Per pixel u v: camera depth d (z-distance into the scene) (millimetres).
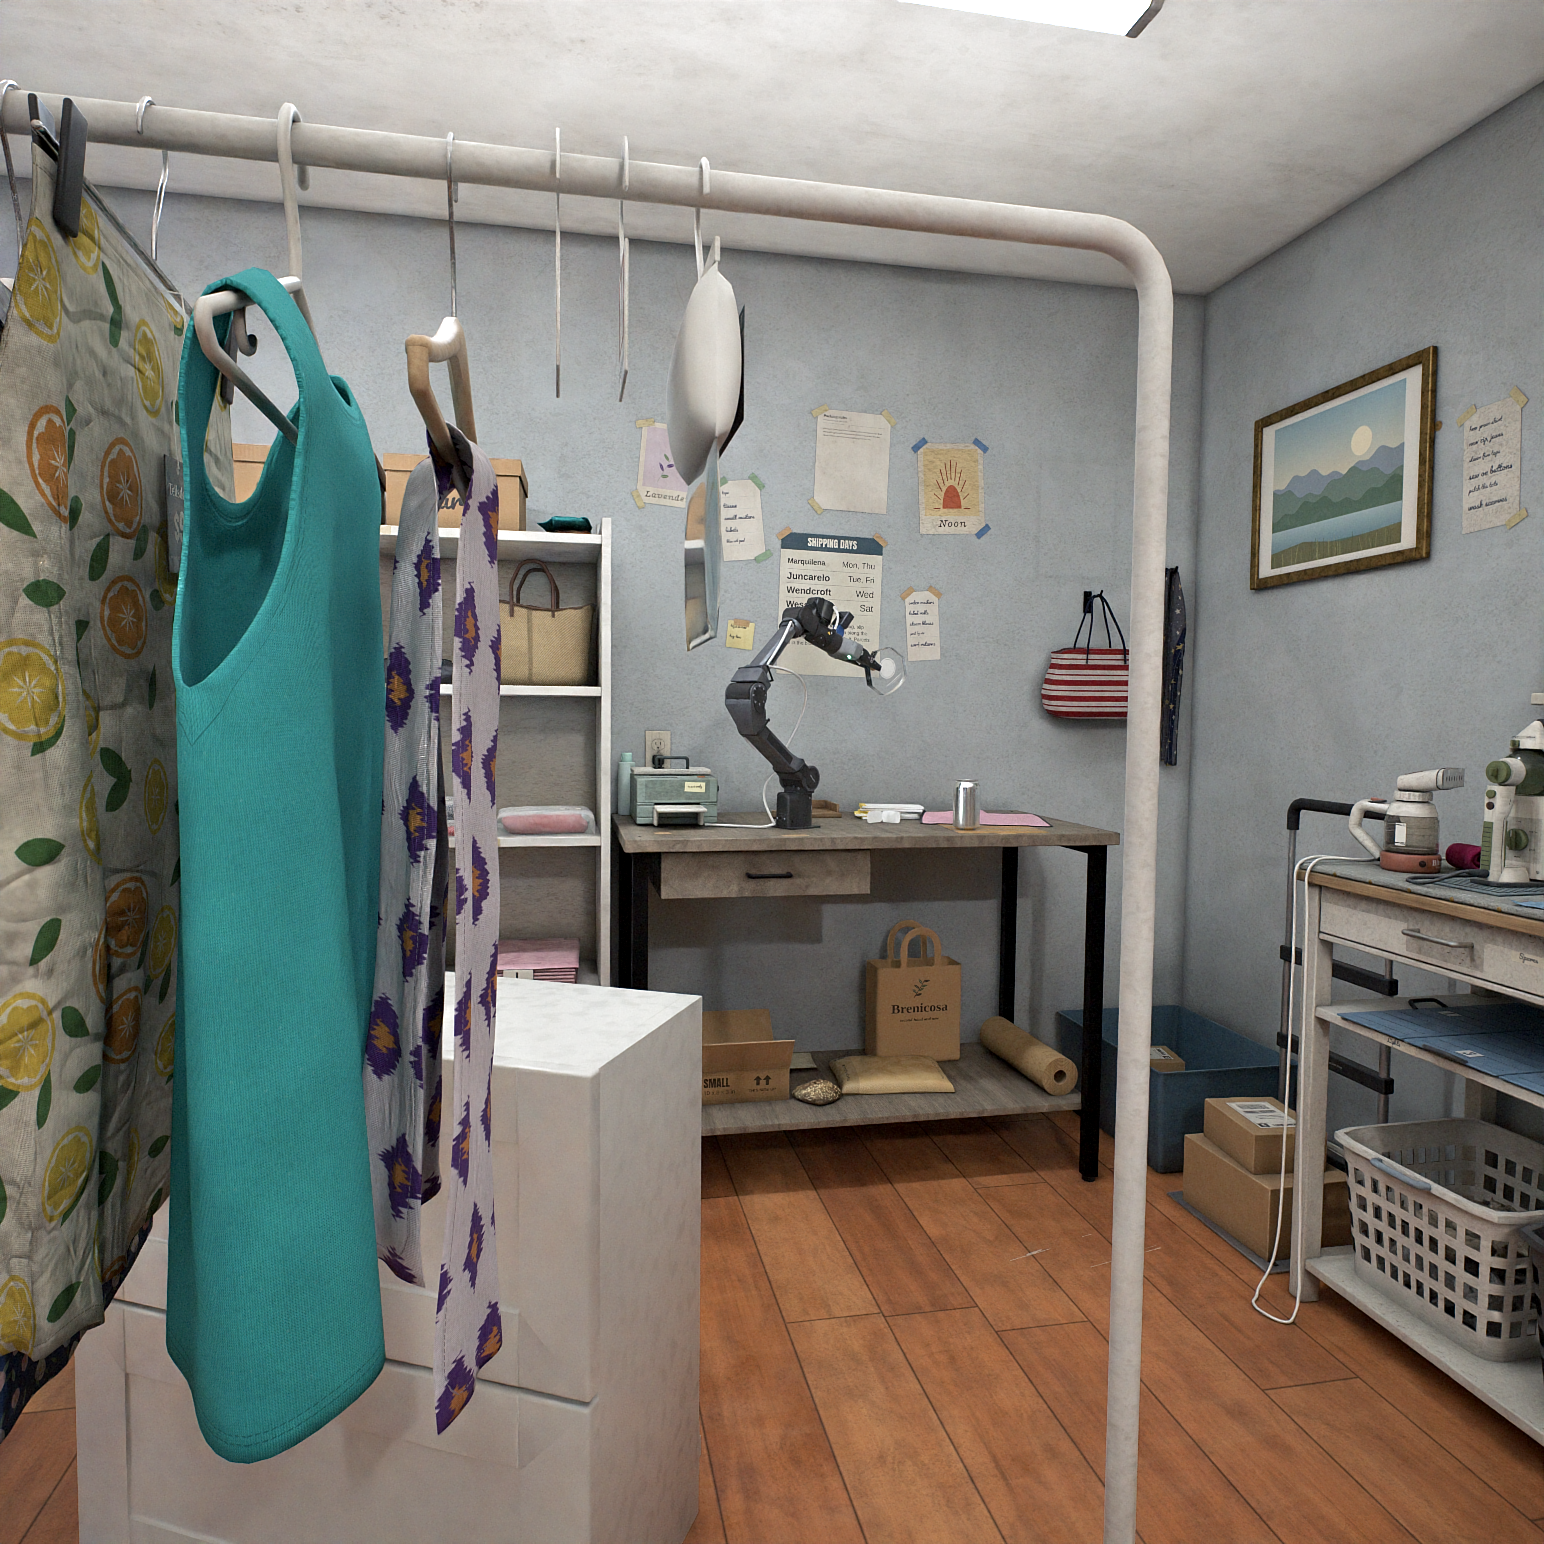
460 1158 658
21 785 501
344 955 596
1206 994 3236
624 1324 1291
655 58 2092
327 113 2300
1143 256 817
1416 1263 1975
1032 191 2608
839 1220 2456
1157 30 1989
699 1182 1524
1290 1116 2441
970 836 2528
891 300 3050
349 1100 593
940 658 3137
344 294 2756
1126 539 3239
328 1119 577
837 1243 2349
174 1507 1398
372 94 2226
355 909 761
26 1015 502
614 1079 1245
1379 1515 1567
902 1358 1934
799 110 2267
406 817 695
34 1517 1533
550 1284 1209
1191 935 3313
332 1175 578
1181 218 2740
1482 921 1695
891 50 2058
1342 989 2676
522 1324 1222
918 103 2236
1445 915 1792
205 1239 539
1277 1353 1962
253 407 2727
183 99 2253
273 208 2711
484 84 2186
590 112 2284
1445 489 2367
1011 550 3165
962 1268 2250
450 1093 1236
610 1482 1265
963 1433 1735
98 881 545
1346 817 2663
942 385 3094
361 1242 599
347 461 694
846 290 3022
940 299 3079
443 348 595
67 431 557
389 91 2215
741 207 761
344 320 2760
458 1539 1270
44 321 525
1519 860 1833
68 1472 1624
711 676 3005
